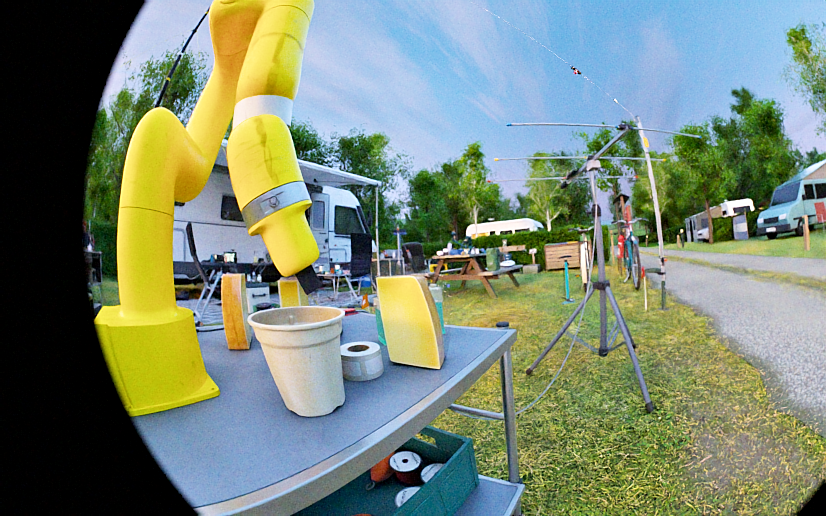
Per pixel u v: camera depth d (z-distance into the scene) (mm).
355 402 170
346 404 163
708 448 401
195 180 153
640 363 1178
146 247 63
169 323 71
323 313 207
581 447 640
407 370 253
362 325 437
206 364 131
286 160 179
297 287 217
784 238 4988
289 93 187
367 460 108
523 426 827
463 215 38613
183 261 2043
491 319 2703
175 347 70
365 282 5965
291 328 130
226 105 194
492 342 350
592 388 1040
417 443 433
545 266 8563
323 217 5417
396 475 362
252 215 154
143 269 56
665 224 33253
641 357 1266
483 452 674
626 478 429
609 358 1330
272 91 164
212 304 2170
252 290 2123
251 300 2083
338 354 172
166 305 79
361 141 14917
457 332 407
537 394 1083
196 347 103
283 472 61
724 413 520
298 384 129
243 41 158
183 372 69
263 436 83
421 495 228
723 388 670
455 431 801
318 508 189
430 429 416
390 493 303
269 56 148
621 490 390
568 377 1204
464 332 406
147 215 65
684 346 1228
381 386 208
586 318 2345
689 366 978
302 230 190
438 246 10214
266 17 141
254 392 131
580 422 790
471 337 378
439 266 4401
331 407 145
